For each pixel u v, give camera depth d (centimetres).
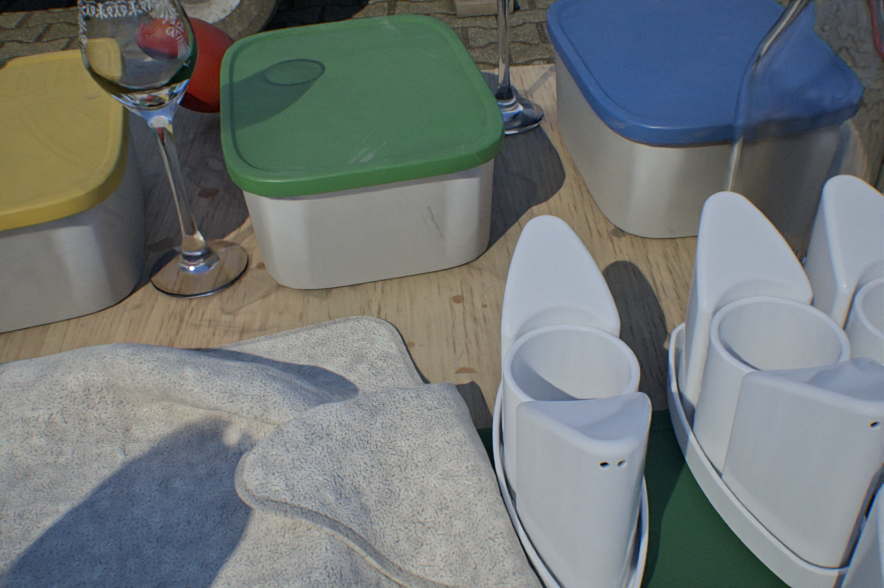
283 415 32.2
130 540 31.1
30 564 30.5
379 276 43.9
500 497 30.4
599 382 32.0
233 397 33.0
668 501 32.5
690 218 44.8
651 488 33.0
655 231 45.3
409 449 32.1
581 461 24.2
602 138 45.1
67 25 295.8
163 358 34.5
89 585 29.7
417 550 30.1
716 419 31.0
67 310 42.8
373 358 39.4
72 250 40.8
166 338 41.7
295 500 29.3
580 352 31.6
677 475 33.4
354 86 46.5
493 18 278.4
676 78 45.0
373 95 45.5
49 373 35.6
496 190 50.5
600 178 46.8
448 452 32.0
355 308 42.7
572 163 52.4
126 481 33.3
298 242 41.8
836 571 27.8
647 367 38.2
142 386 34.5
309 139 42.1
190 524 31.5
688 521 31.7
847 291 31.5
